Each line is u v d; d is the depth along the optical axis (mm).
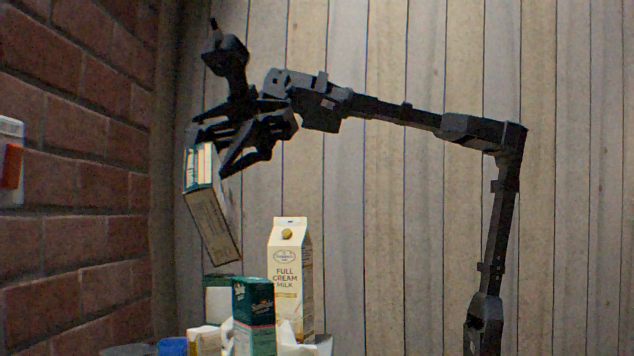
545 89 1523
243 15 1297
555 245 1570
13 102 573
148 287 1123
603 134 1579
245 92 671
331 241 1412
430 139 1453
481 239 1523
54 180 699
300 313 1137
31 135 625
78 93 759
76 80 744
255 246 1362
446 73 1449
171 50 1206
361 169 1416
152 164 1133
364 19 1380
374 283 1450
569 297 1595
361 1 1373
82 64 762
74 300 768
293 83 750
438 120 833
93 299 839
